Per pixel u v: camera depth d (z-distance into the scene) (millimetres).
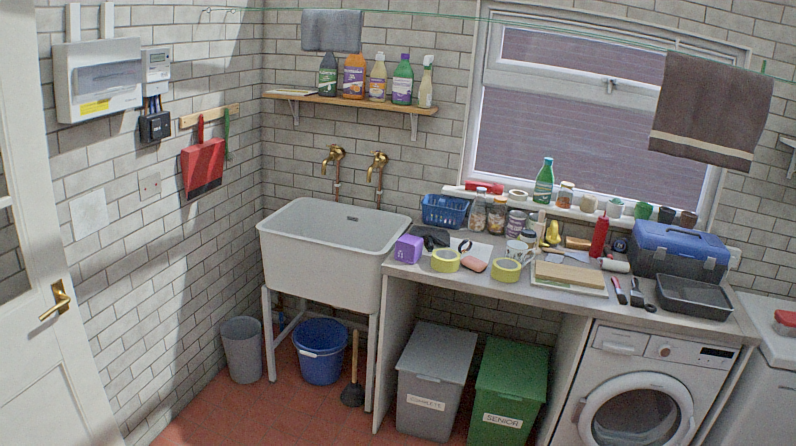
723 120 1417
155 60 1458
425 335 2136
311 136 2274
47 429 1111
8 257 1072
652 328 1462
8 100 872
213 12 1761
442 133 2079
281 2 2067
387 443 2016
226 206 2178
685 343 1478
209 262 2119
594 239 1852
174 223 1829
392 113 2113
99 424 1320
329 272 1935
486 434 1933
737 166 1452
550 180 1966
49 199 1056
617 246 1931
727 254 1586
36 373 1059
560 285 1613
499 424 1889
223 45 1886
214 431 1951
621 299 1545
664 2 1592
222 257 2218
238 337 2358
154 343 1800
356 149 2229
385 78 1969
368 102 1988
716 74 1365
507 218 2130
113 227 1495
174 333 1929
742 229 1798
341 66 2102
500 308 2304
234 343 2154
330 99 2006
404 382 1946
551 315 2235
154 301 1773
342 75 2116
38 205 1022
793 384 1356
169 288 1859
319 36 1764
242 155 2226
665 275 1635
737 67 1216
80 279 1369
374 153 2078
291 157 2348
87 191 1348
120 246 1543
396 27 1965
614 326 1543
